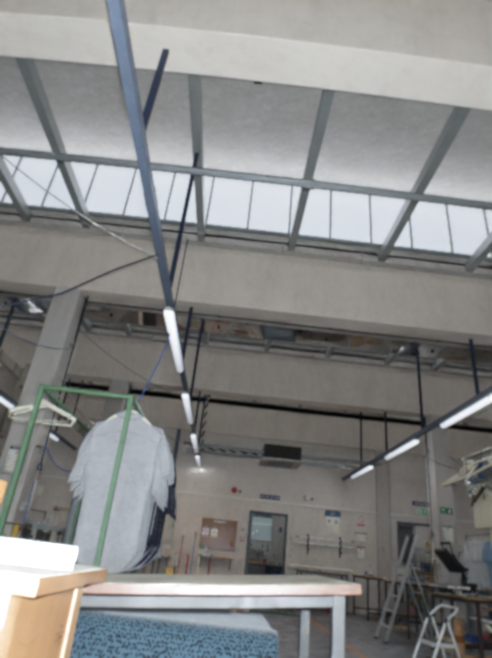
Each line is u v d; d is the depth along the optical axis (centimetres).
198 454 1089.2
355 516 1184.8
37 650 75.5
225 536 1146.1
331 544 1151.9
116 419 287.3
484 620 492.2
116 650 145.8
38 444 527.3
